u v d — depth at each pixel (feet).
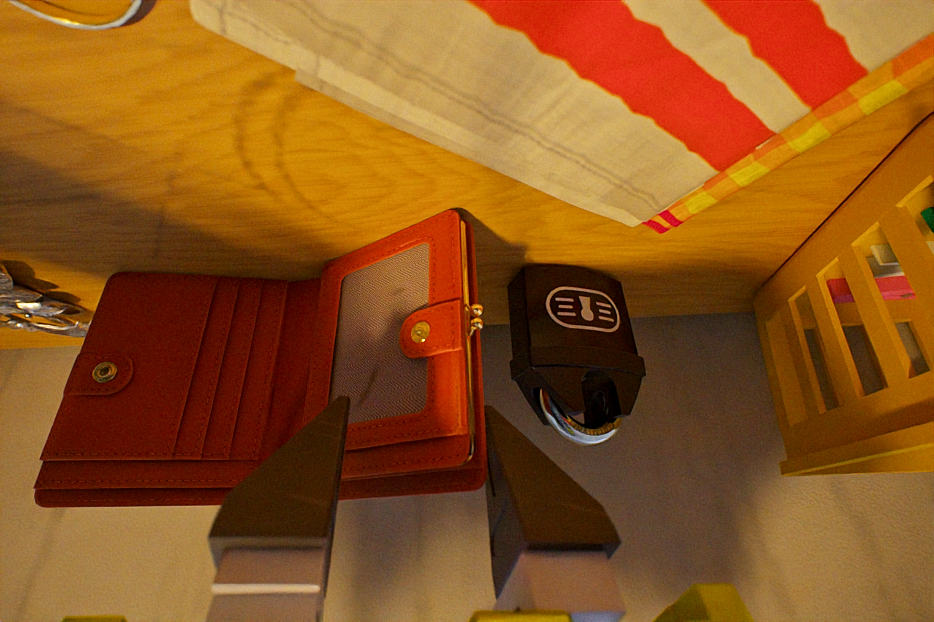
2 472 0.943
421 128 0.453
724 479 0.825
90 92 0.438
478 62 0.370
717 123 0.431
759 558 0.765
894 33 0.348
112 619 0.321
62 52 0.401
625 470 0.845
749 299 0.869
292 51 0.378
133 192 0.566
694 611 0.361
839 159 0.538
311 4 0.335
